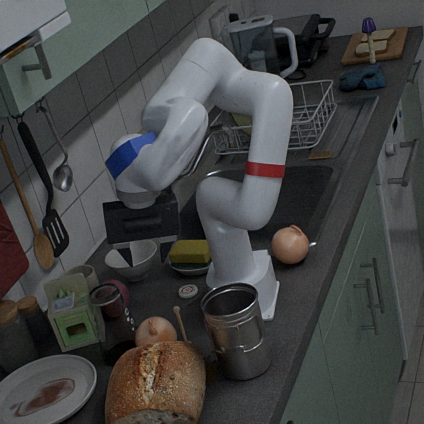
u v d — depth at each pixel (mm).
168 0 2453
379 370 2283
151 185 1343
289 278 1695
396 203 2537
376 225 2318
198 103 1379
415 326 2931
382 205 2368
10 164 1629
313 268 1708
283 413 1522
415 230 2832
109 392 1381
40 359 1608
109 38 1485
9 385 1575
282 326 1554
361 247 2141
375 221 2308
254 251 1672
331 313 1851
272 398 1382
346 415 1938
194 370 1387
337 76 2700
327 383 1800
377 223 2331
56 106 1891
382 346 2331
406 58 2696
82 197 1978
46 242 1733
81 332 1648
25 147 1687
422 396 2613
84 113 2000
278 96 1401
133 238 1449
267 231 2237
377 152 2176
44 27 1060
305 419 1644
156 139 1347
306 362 1665
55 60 1324
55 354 1651
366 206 2212
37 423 1461
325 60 2872
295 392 1592
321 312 1778
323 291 1653
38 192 1814
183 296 1718
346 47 2945
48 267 1738
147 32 2321
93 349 1635
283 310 1600
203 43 1422
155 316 1688
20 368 1597
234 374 1436
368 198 2238
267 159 1412
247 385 1427
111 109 2120
